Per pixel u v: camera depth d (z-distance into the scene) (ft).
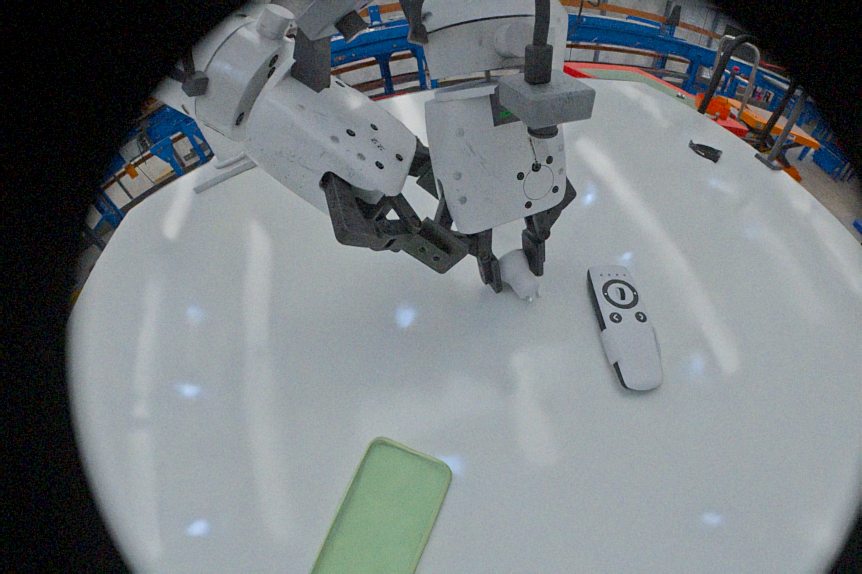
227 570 0.554
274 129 0.406
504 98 0.414
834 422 0.674
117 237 1.507
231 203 1.421
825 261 1.073
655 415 0.746
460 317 0.925
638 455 0.697
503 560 0.595
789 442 0.667
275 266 1.092
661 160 1.464
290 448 0.729
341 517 0.642
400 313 0.941
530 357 0.848
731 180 1.404
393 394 0.803
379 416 0.773
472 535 0.624
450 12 0.356
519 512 0.647
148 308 1.038
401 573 0.581
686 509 0.619
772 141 4.741
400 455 0.719
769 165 1.561
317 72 0.411
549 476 0.685
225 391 0.816
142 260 1.258
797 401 0.728
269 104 0.378
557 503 0.653
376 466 0.706
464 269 1.027
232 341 0.913
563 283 0.983
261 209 1.336
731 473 0.649
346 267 1.059
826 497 0.563
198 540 0.584
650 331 0.804
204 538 0.589
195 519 0.612
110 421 0.748
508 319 0.915
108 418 0.754
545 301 0.946
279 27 0.328
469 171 0.602
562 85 0.368
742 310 0.913
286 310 0.970
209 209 1.427
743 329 0.873
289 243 1.160
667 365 0.818
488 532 0.627
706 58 6.779
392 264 1.054
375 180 0.513
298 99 0.409
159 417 0.766
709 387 0.776
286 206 1.321
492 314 0.927
